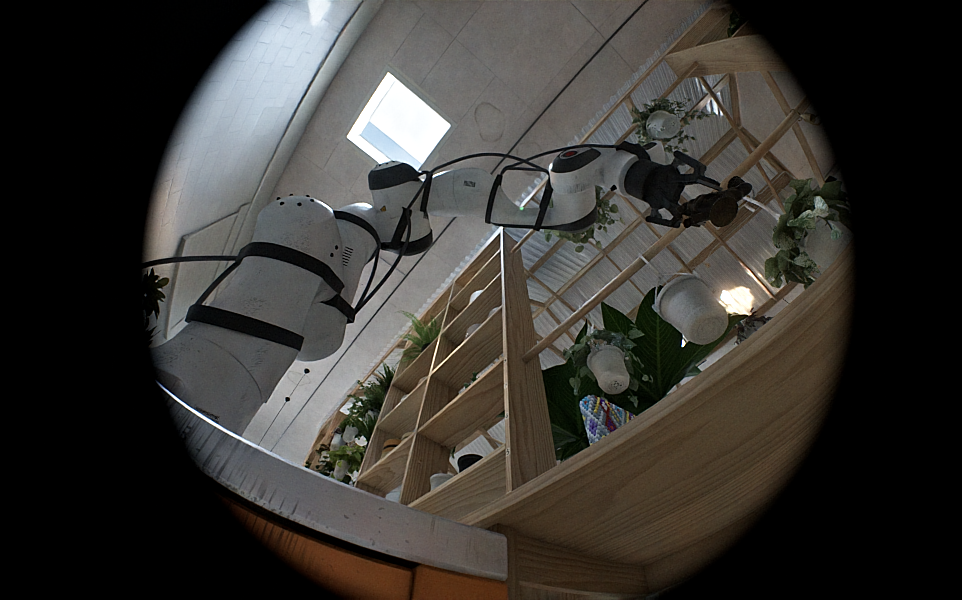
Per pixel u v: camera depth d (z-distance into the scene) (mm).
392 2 3554
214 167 2924
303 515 75
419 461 1209
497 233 2374
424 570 81
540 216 712
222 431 77
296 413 7153
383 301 5638
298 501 77
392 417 1777
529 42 3813
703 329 661
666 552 494
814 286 244
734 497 399
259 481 74
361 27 3589
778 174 2642
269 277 325
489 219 734
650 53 3840
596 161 633
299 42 2787
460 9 3622
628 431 318
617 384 772
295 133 4091
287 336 312
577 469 338
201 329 249
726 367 275
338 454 2297
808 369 275
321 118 4204
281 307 319
